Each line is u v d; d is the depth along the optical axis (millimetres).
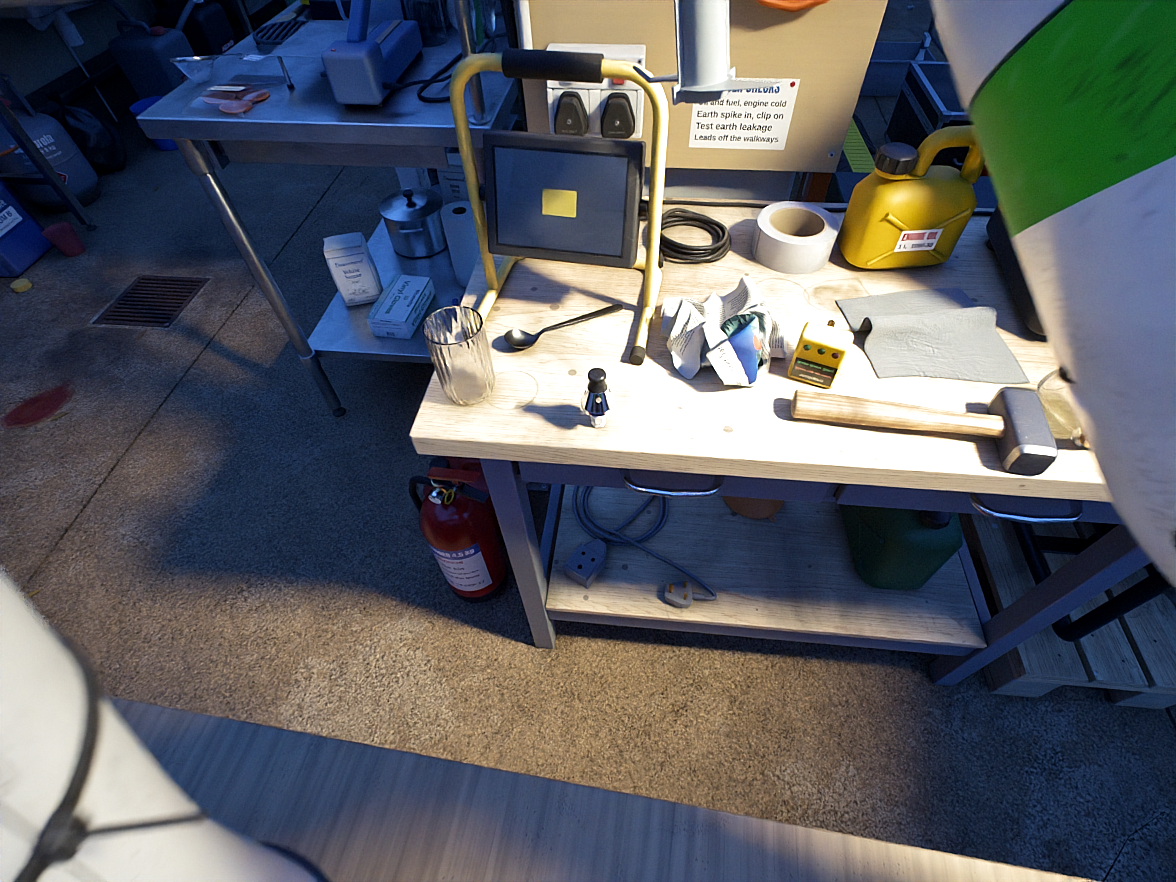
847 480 643
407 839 491
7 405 1884
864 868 474
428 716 1275
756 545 1249
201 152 1193
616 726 1256
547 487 1642
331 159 1281
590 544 1216
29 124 2410
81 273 2334
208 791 516
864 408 634
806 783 1184
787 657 1342
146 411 1857
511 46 870
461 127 630
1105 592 1296
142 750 145
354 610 1430
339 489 1656
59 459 1741
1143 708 1262
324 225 2528
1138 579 1295
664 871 475
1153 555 136
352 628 1402
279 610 1433
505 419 669
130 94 3293
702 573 1210
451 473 1106
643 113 889
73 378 1956
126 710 559
